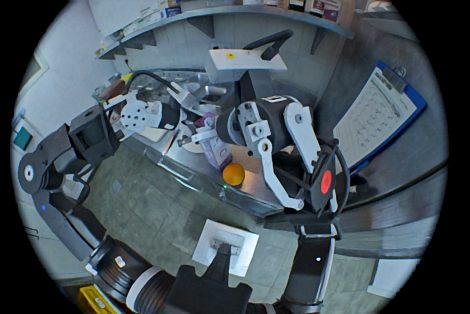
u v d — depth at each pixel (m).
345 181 0.104
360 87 0.247
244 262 0.617
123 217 1.136
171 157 0.550
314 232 0.169
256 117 0.103
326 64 0.486
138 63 1.045
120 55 0.987
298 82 0.676
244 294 0.124
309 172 0.105
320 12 0.195
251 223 1.159
